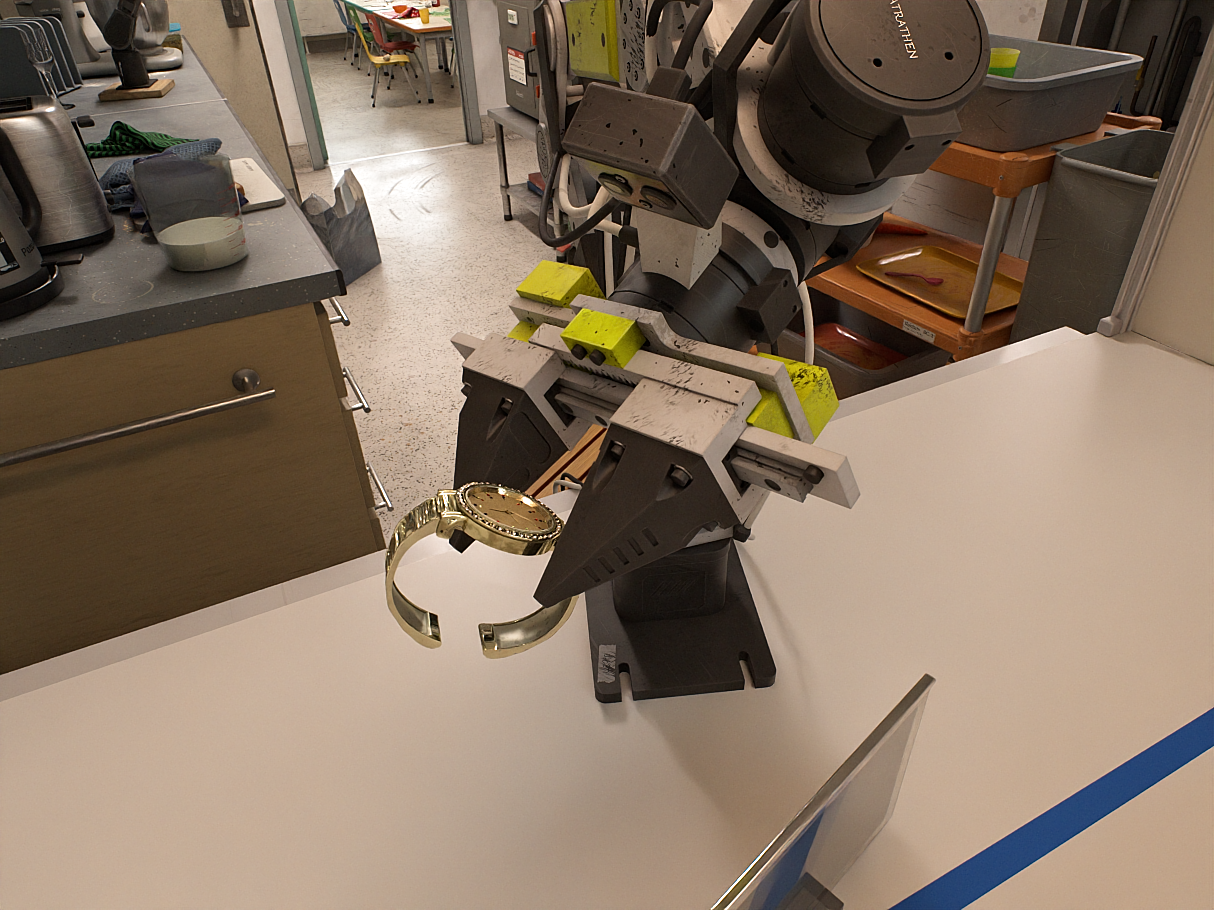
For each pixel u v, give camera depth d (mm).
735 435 263
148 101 2070
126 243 1243
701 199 265
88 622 1227
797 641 609
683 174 252
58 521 1131
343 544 1371
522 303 351
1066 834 483
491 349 339
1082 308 1539
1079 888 458
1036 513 721
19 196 1116
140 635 637
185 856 487
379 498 2198
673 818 498
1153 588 643
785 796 508
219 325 1100
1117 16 3695
